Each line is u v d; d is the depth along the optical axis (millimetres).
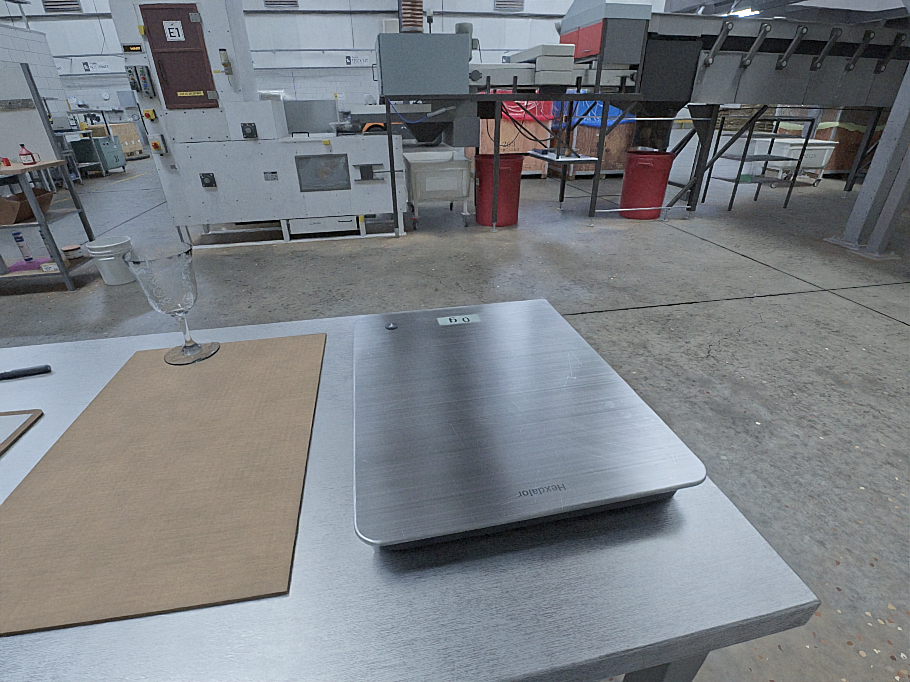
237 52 3442
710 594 302
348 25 16783
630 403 443
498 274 3297
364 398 457
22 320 2704
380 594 307
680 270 3335
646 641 276
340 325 685
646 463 369
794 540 1269
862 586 1136
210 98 3482
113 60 15899
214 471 408
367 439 401
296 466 413
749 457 1577
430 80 3639
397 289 3059
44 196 3061
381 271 3391
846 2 5604
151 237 4423
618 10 3572
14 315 2774
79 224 5032
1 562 322
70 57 15596
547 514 329
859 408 1813
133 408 495
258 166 3801
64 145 7633
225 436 451
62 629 284
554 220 4772
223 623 289
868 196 3676
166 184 3730
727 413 1803
